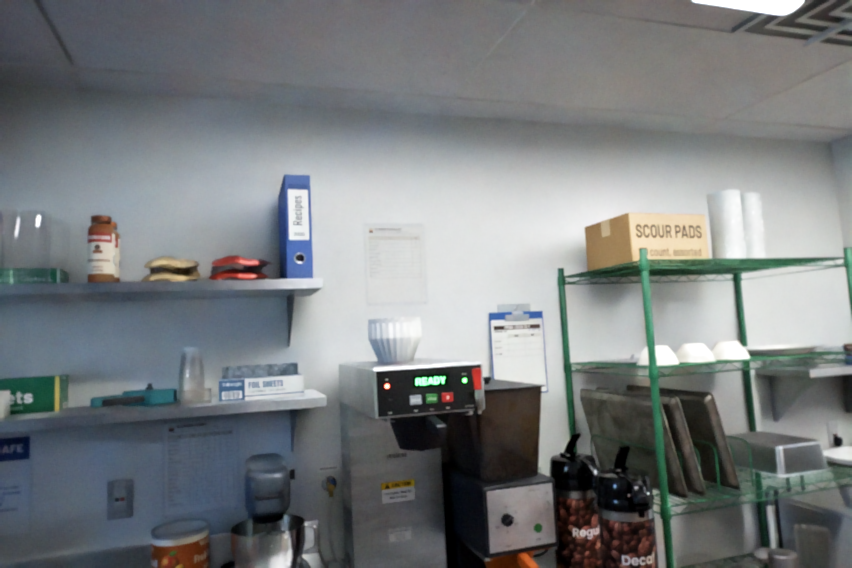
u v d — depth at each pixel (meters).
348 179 2.158
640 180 2.550
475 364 1.576
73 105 1.908
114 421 1.580
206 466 1.909
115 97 1.948
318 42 1.696
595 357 2.389
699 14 1.649
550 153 2.428
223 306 1.980
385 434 1.873
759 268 2.418
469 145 2.321
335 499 2.022
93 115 1.922
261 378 1.773
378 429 1.868
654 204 2.559
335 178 2.143
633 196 2.530
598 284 2.430
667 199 2.582
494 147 2.353
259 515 1.590
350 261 2.127
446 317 2.215
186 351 1.930
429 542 1.878
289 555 1.581
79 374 1.831
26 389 1.683
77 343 1.838
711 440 1.960
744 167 2.735
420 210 2.229
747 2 1.458
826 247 2.836
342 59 1.805
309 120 2.137
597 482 1.695
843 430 2.744
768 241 2.731
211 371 1.947
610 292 2.443
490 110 2.277
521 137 2.395
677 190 2.604
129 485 1.834
